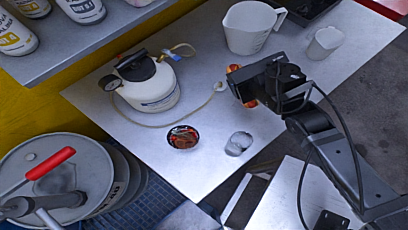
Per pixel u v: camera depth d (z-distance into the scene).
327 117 0.469
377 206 0.367
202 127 0.876
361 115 1.836
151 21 0.978
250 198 1.628
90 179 0.922
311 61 0.973
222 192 1.640
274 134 0.868
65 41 0.521
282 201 0.774
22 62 0.502
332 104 0.384
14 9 0.550
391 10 1.058
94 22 0.525
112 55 0.987
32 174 0.551
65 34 0.527
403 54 2.025
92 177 0.925
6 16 0.430
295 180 0.796
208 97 0.917
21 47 0.481
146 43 0.999
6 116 0.876
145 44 0.997
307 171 0.806
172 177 0.815
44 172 0.560
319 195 0.780
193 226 1.031
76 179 0.922
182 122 0.882
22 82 0.486
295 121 0.469
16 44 0.470
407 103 1.872
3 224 0.910
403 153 1.738
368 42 1.006
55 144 0.968
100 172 0.931
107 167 0.938
